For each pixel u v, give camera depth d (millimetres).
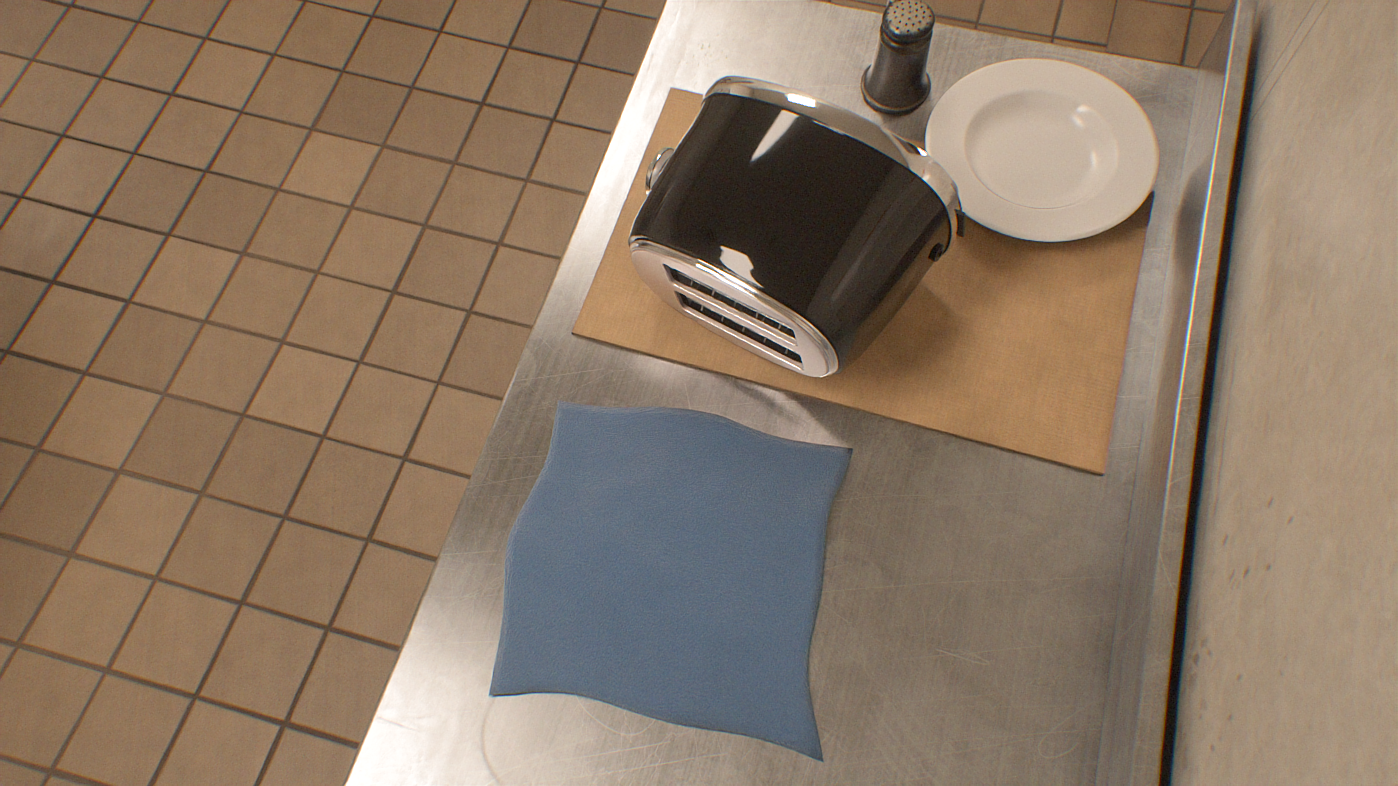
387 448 2081
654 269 1073
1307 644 694
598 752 972
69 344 2199
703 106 1097
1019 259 1166
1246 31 1160
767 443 1088
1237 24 1165
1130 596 975
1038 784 950
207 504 2046
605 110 2407
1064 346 1121
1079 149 1211
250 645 1932
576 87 2437
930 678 990
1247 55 1148
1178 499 949
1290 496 776
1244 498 862
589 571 1039
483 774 968
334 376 2150
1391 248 724
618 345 1141
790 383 1113
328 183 2347
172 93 2463
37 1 2584
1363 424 695
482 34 2509
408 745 980
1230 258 1065
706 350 1133
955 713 977
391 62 2483
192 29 2538
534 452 1095
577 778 964
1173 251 1147
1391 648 598
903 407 1098
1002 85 1227
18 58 2513
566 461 1087
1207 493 951
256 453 2086
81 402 2145
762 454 1084
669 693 989
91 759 1862
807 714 977
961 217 1036
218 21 2548
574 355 1141
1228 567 858
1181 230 1137
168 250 2286
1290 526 763
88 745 1872
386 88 2452
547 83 2444
